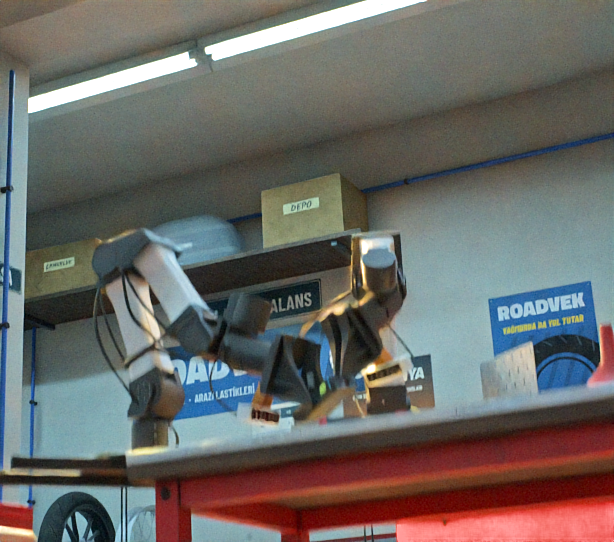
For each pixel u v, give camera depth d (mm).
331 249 5923
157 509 1753
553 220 5777
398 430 1599
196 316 1999
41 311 6612
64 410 6677
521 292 5746
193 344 1980
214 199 6639
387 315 1997
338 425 1636
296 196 5973
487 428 1549
